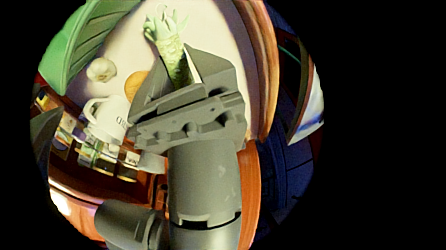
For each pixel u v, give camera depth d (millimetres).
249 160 258
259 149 1730
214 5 56
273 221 330
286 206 433
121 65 133
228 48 99
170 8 67
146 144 70
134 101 77
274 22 303
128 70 141
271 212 597
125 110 186
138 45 108
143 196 412
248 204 178
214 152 56
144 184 454
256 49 79
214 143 59
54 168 177
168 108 55
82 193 149
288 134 237
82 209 127
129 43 104
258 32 51
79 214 105
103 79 124
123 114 179
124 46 107
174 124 56
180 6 64
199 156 56
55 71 58
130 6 52
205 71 53
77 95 191
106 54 114
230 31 80
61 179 152
